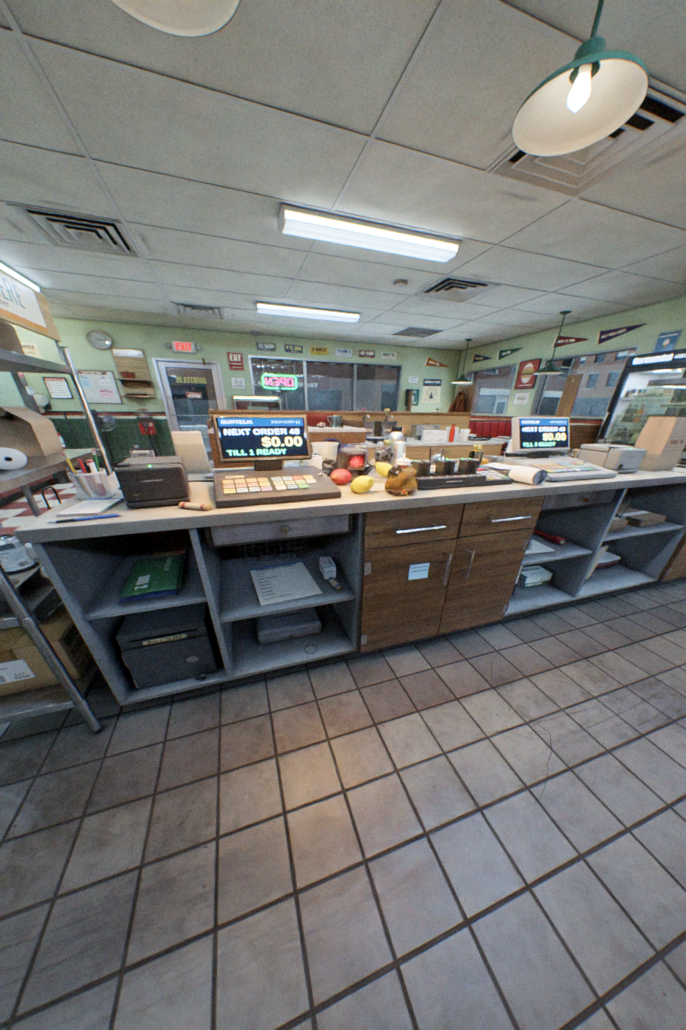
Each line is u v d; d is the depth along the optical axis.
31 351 4.483
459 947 0.616
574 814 0.822
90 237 2.328
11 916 0.646
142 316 4.332
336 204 1.901
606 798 0.857
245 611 1.048
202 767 0.918
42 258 2.661
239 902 0.668
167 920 0.644
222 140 1.460
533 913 0.659
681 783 0.894
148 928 0.634
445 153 1.517
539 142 1.096
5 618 0.774
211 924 0.640
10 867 0.715
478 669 1.280
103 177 1.707
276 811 0.820
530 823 0.803
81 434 5.106
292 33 1.041
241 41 1.065
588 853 0.750
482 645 1.411
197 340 5.022
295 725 1.043
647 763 0.944
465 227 2.128
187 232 2.228
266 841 0.763
